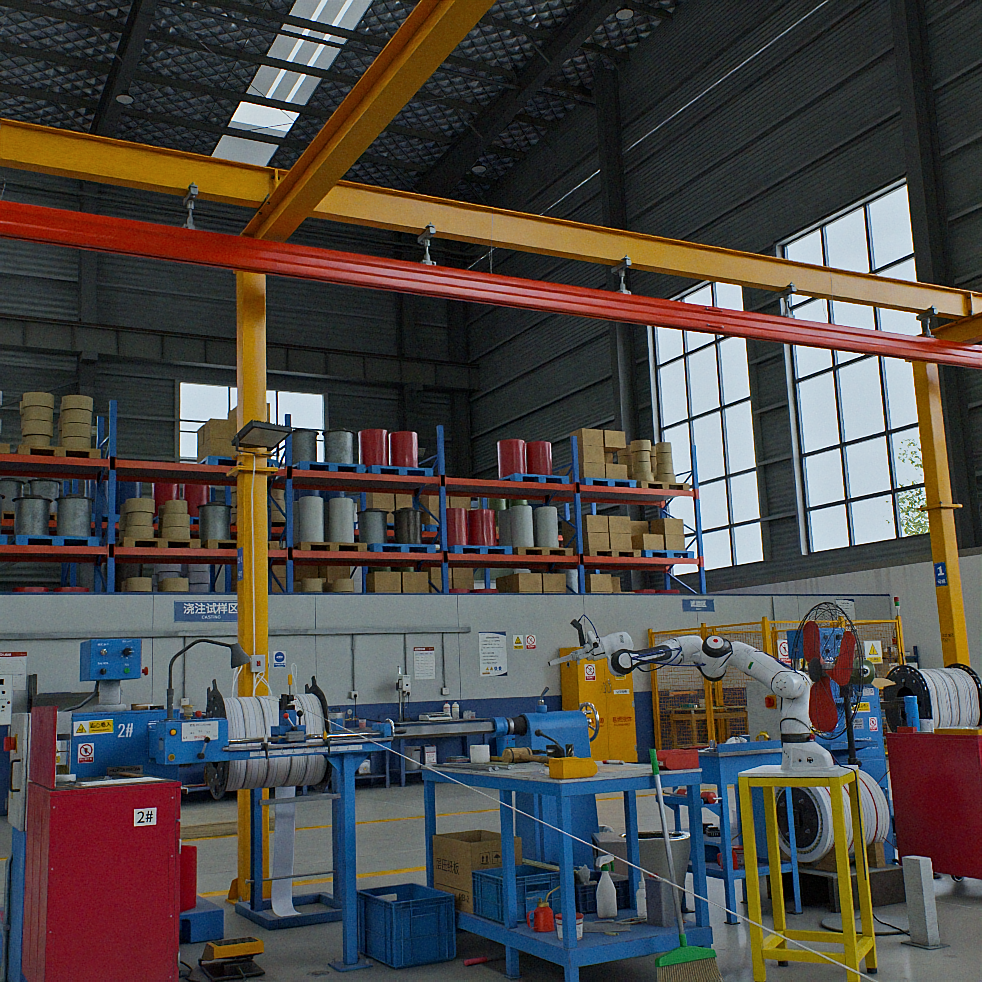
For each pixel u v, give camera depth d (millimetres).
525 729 6109
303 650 14519
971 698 7529
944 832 6090
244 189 6866
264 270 6819
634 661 4719
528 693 15902
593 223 29373
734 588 22879
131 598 13654
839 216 21720
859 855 4634
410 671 15143
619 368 27069
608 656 4820
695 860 4651
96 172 6470
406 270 7240
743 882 6092
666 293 26512
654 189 27123
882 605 19279
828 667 5456
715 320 8366
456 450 34319
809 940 4682
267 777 5344
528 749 5478
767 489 23193
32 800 4578
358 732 5147
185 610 13918
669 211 26554
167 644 13757
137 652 5142
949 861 6055
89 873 4162
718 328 8355
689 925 4648
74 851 4151
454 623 15557
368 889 5323
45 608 13196
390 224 7254
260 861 6140
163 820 4309
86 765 4892
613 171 27983
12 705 12869
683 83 26311
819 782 4408
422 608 15375
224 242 6704
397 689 14867
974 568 17924
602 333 28734
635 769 4762
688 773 4685
